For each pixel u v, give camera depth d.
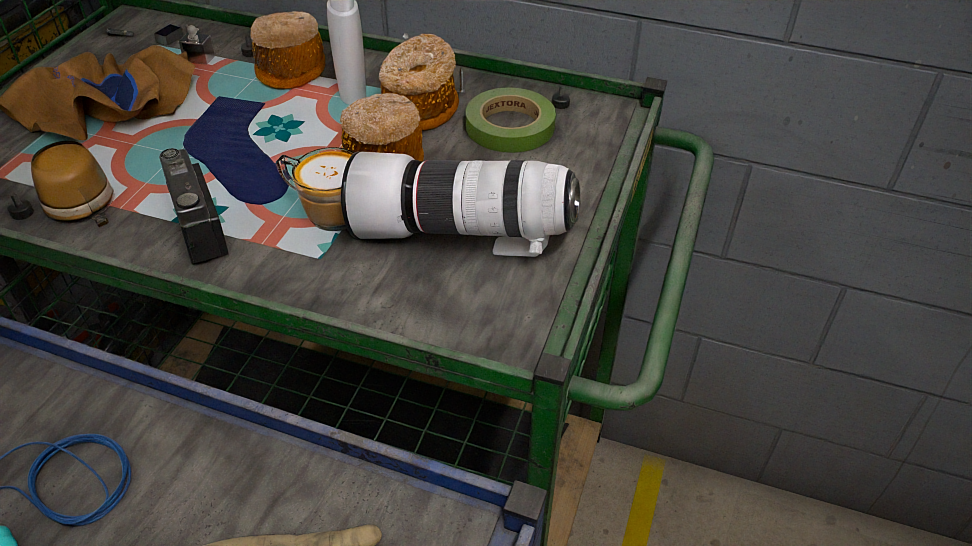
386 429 1.619
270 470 0.712
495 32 1.254
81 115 1.049
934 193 1.186
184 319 1.947
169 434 0.738
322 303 0.857
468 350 0.813
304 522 0.677
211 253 0.891
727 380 1.595
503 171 0.838
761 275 1.395
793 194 1.267
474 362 0.776
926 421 1.490
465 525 0.676
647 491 1.760
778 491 1.762
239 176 1.006
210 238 0.875
